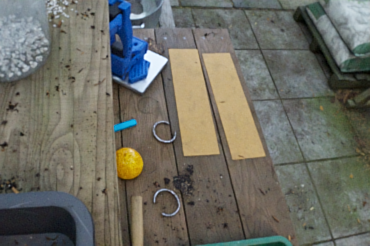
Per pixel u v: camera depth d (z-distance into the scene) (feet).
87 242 0.671
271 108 6.536
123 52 2.369
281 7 8.636
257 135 2.684
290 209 5.370
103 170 0.939
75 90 1.081
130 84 2.731
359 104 6.766
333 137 6.364
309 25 7.722
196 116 2.698
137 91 2.728
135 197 2.044
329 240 5.161
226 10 8.110
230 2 8.362
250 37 7.669
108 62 1.171
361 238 5.244
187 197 2.304
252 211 2.314
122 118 2.590
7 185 0.867
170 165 2.424
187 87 2.860
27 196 0.704
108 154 0.970
